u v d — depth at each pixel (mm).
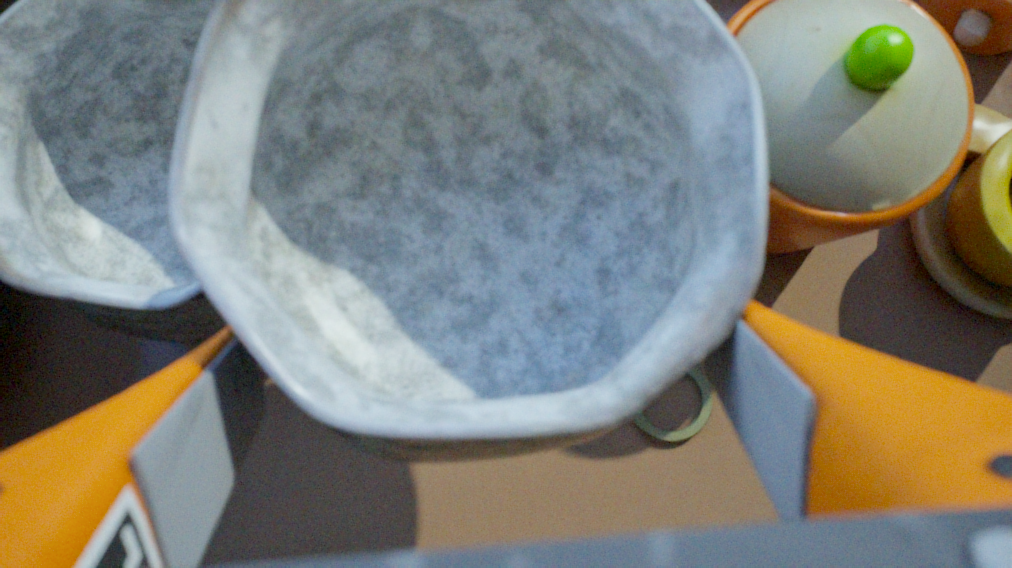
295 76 173
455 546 257
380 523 259
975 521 62
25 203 234
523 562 61
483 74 196
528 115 198
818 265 272
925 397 94
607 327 189
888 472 86
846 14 200
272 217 181
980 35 256
